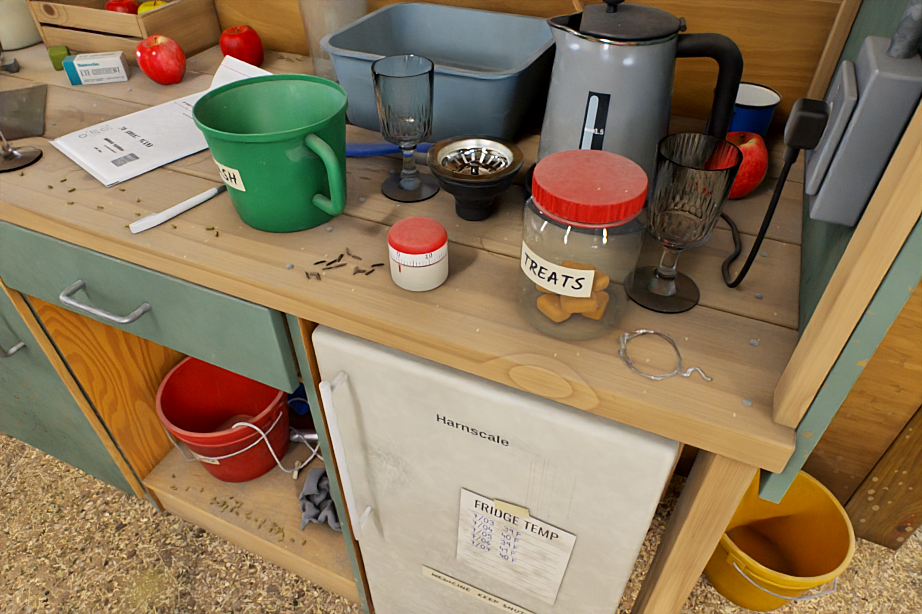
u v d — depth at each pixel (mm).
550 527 729
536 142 900
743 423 504
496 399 630
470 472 734
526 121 923
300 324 709
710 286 641
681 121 951
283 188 674
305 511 1240
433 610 1058
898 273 388
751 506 1351
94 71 1076
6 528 1405
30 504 1451
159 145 883
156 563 1340
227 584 1303
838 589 1285
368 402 734
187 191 799
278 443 1321
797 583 1087
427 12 1019
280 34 1195
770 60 872
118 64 1078
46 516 1427
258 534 1238
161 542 1377
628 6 651
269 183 667
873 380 1113
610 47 605
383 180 817
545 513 720
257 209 697
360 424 774
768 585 1138
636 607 884
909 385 1089
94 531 1398
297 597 1282
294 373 767
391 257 627
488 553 837
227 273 669
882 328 415
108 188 806
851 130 453
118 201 781
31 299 994
